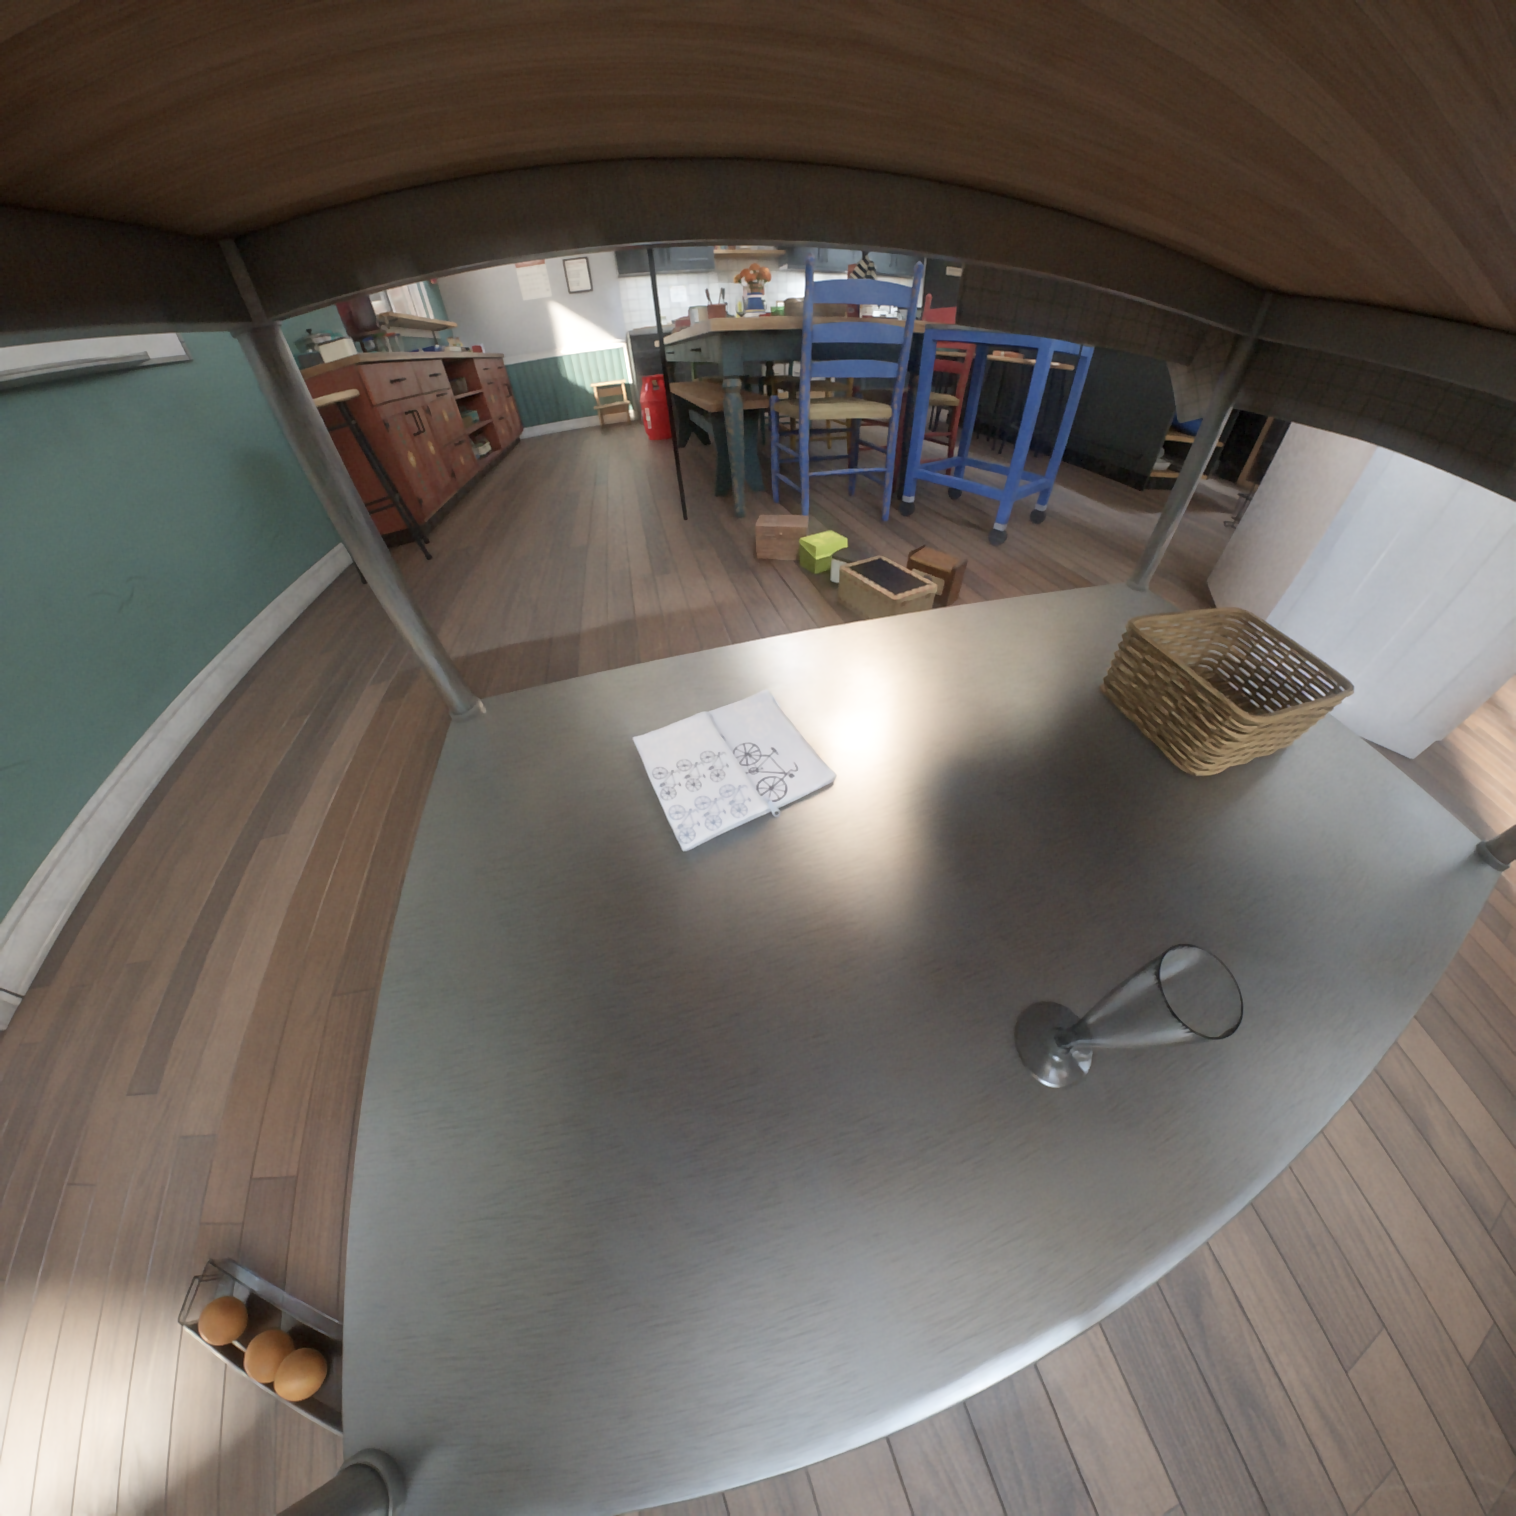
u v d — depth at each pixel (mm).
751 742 538
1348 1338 208
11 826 494
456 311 3350
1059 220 353
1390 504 581
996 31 119
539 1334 185
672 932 384
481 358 3139
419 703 1030
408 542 1991
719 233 320
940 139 237
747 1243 228
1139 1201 220
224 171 130
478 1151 259
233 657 1168
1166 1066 278
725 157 278
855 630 724
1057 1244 212
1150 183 241
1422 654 663
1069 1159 246
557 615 1306
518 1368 170
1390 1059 389
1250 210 231
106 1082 388
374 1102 274
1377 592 675
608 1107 286
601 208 283
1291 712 394
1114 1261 198
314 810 790
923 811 468
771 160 285
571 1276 211
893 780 499
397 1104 275
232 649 1167
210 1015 491
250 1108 414
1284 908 353
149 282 149
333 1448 193
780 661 667
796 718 577
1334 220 193
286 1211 342
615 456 3061
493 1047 312
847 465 2542
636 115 201
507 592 1452
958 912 387
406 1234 215
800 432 1488
